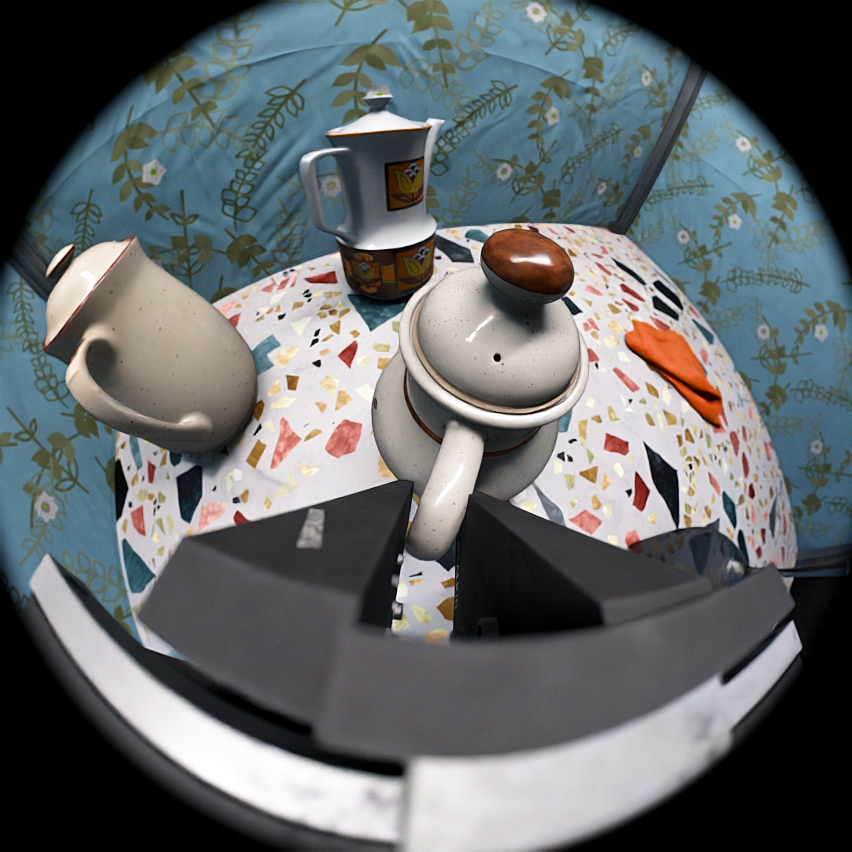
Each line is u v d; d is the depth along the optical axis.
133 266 0.078
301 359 0.270
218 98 0.074
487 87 0.155
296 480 0.222
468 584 0.063
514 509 0.065
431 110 0.182
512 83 0.148
